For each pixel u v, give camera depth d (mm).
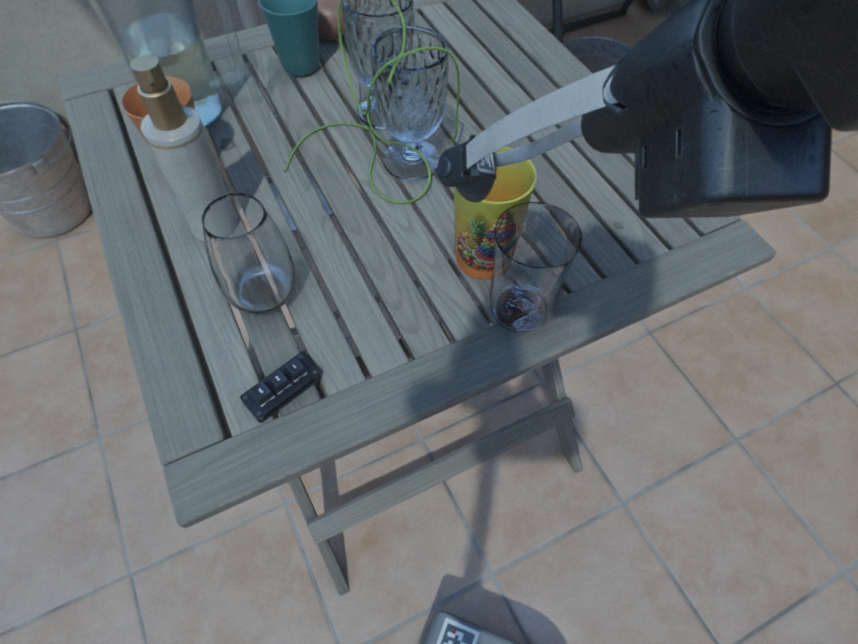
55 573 1151
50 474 1255
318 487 1254
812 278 1584
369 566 1172
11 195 1436
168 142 553
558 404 1197
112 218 689
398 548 1191
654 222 706
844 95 134
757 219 1694
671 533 1218
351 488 1254
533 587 1157
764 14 141
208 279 647
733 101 168
